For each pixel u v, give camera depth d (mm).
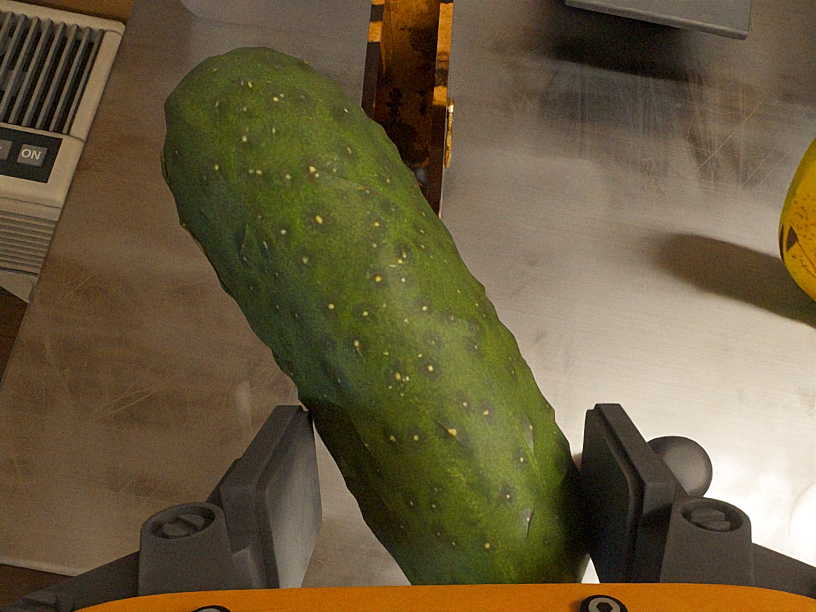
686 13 340
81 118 727
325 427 131
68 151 718
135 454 318
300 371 129
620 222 363
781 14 401
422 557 124
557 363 342
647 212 365
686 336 350
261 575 106
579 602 68
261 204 117
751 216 369
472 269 351
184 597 70
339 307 116
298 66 124
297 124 117
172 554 88
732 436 340
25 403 320
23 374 323
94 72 741
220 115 117
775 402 345
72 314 332
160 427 322
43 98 762
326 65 373
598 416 133
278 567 110
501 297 349
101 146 353
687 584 72
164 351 331
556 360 343
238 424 325
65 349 328
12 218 781
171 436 321
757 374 348
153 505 314
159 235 344
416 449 116
